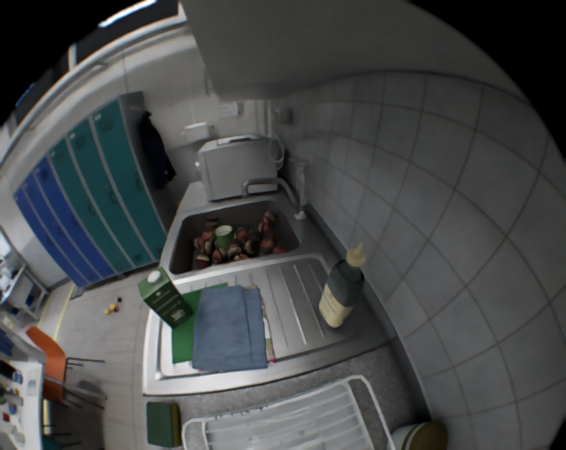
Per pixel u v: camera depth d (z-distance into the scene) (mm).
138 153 870
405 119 154
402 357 317
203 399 303
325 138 407
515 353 70
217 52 94
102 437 683
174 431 240
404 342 315
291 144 663
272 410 291
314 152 501
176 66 532
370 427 256
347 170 376
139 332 1332
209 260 736
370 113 214
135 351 1220
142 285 313
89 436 635
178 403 293
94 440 632
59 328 1258
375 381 314
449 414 169
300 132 538
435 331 229
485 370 117
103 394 931
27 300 1150
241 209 789
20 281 864
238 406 298
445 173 142
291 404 297
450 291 192
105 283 1717
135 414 896
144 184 1051
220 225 824
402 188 238
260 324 403
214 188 731
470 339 154
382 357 344
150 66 415
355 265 257
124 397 962
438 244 200
